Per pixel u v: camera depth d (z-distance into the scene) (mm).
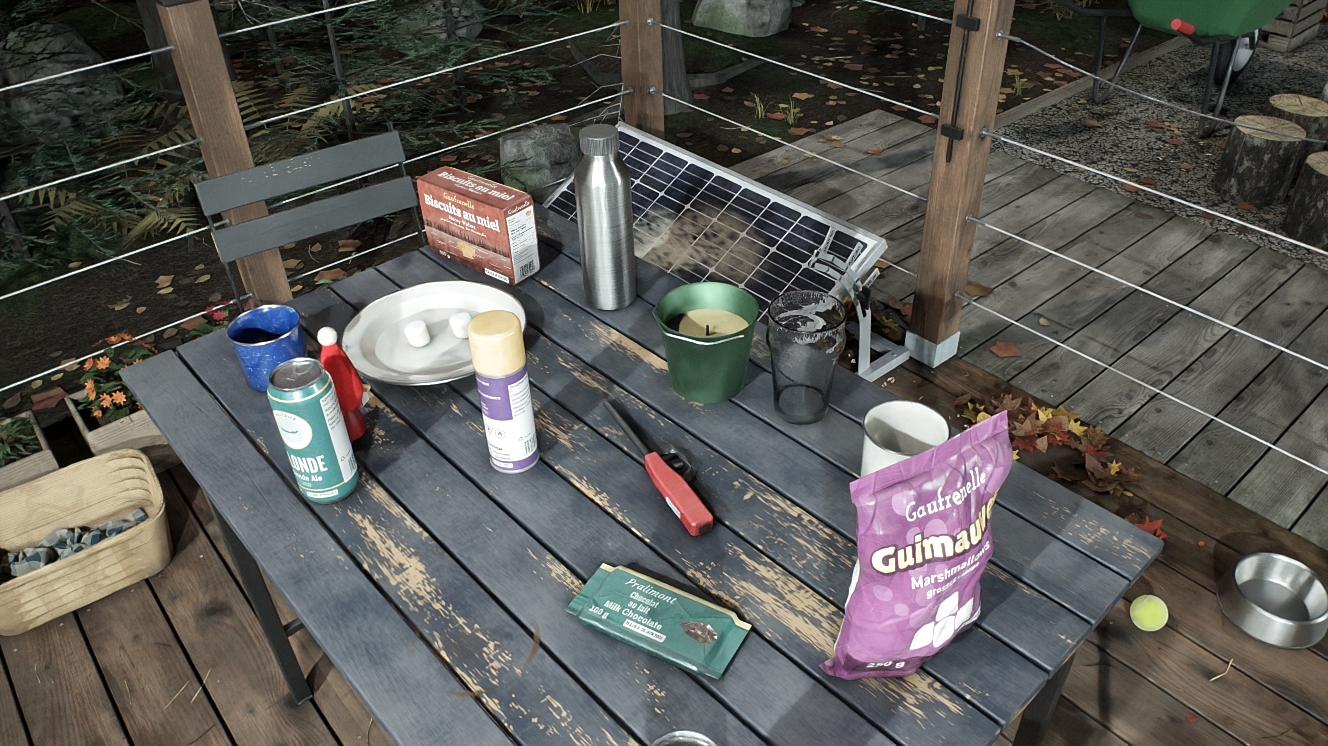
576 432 1138
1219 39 3322
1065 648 871
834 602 927
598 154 1222
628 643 882
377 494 1058
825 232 2309
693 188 2570
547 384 1216
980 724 811
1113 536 984
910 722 815
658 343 1284
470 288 1372
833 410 1162
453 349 1278
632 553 980
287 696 1684
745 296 1179
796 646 882
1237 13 3326
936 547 766
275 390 957
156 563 1902
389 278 1445
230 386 1225
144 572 1895
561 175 3260
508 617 916
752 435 1126
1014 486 1048
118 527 1973
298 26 4965
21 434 2013
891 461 989
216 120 2127
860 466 1079
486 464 1094
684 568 963
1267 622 1709
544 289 1401
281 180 1714
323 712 1658
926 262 2317
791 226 2362
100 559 1807
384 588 949
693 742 631
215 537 2004
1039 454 2126
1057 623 895
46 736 1616
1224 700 1633
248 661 1746
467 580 955
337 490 1032
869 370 2386
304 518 1028
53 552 1941
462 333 1289
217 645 1776
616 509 1032
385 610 925
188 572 1925
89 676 1719
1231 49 3891
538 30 4318
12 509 1917
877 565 753
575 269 1447
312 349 1290
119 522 2004
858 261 2225
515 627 906
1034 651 870
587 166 1238
